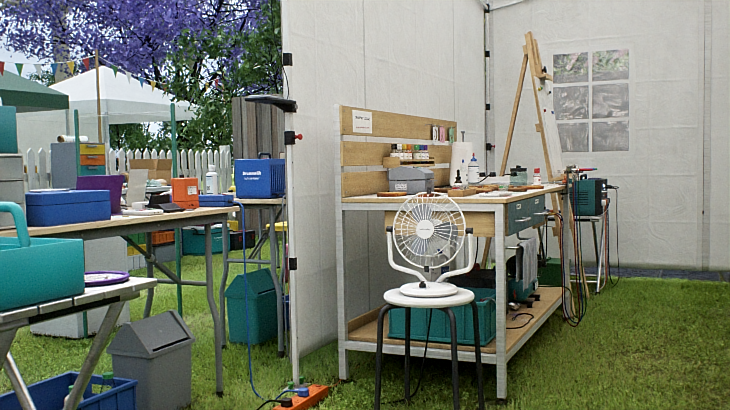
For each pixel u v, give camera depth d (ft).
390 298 7.808
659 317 13.206
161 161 22.459
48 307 3.473
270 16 35.623
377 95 12.030
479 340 8.261
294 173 9.563
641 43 16.633
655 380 9.349
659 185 16.669
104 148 20.589
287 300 13.162
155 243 21.537
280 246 25.425
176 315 8.842
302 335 9.785
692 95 16.259
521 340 9.416
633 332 11.991
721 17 15.909
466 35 16.657
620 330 12.128
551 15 17.439
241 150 28.376
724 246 16.173
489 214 8.646
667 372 9.806
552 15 17.429
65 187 19.895
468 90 16.836
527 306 11.134
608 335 11.607
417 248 8.101
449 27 15.510
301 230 9.747
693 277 17.373
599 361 10.278
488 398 8.858
